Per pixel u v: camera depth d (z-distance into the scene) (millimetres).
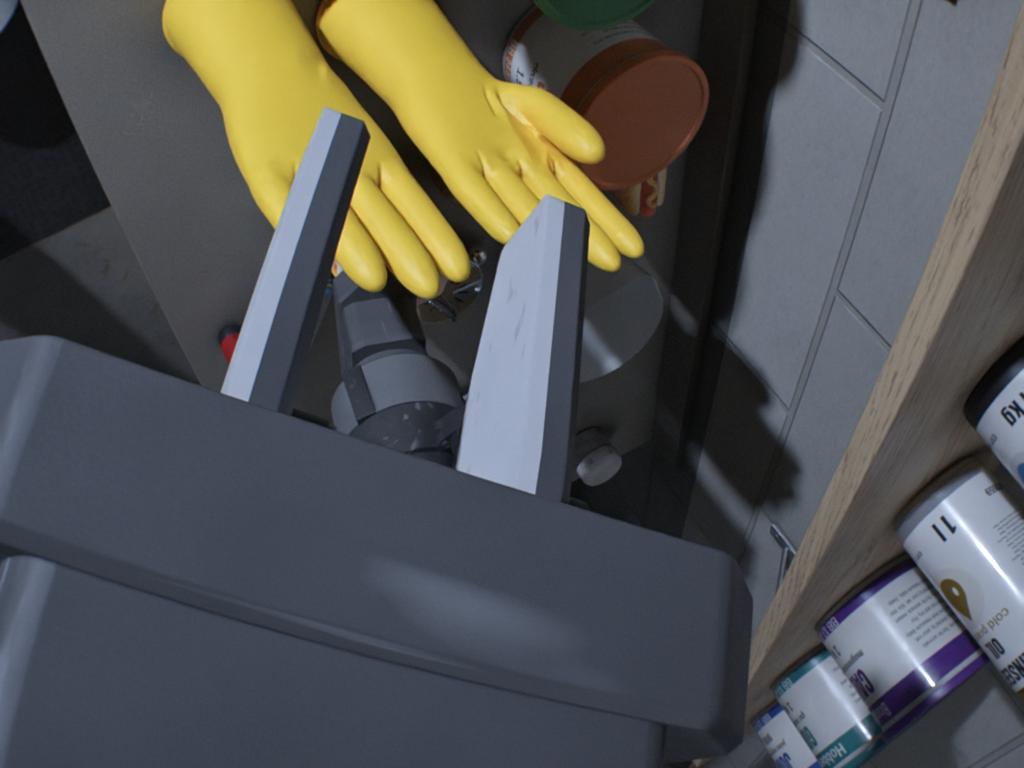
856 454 538
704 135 957
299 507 106
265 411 108
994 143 340
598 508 1985
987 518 626
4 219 1601
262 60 533
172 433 103
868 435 518
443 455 598
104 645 93
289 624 101
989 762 981
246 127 501
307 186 141
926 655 749
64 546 93
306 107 519
